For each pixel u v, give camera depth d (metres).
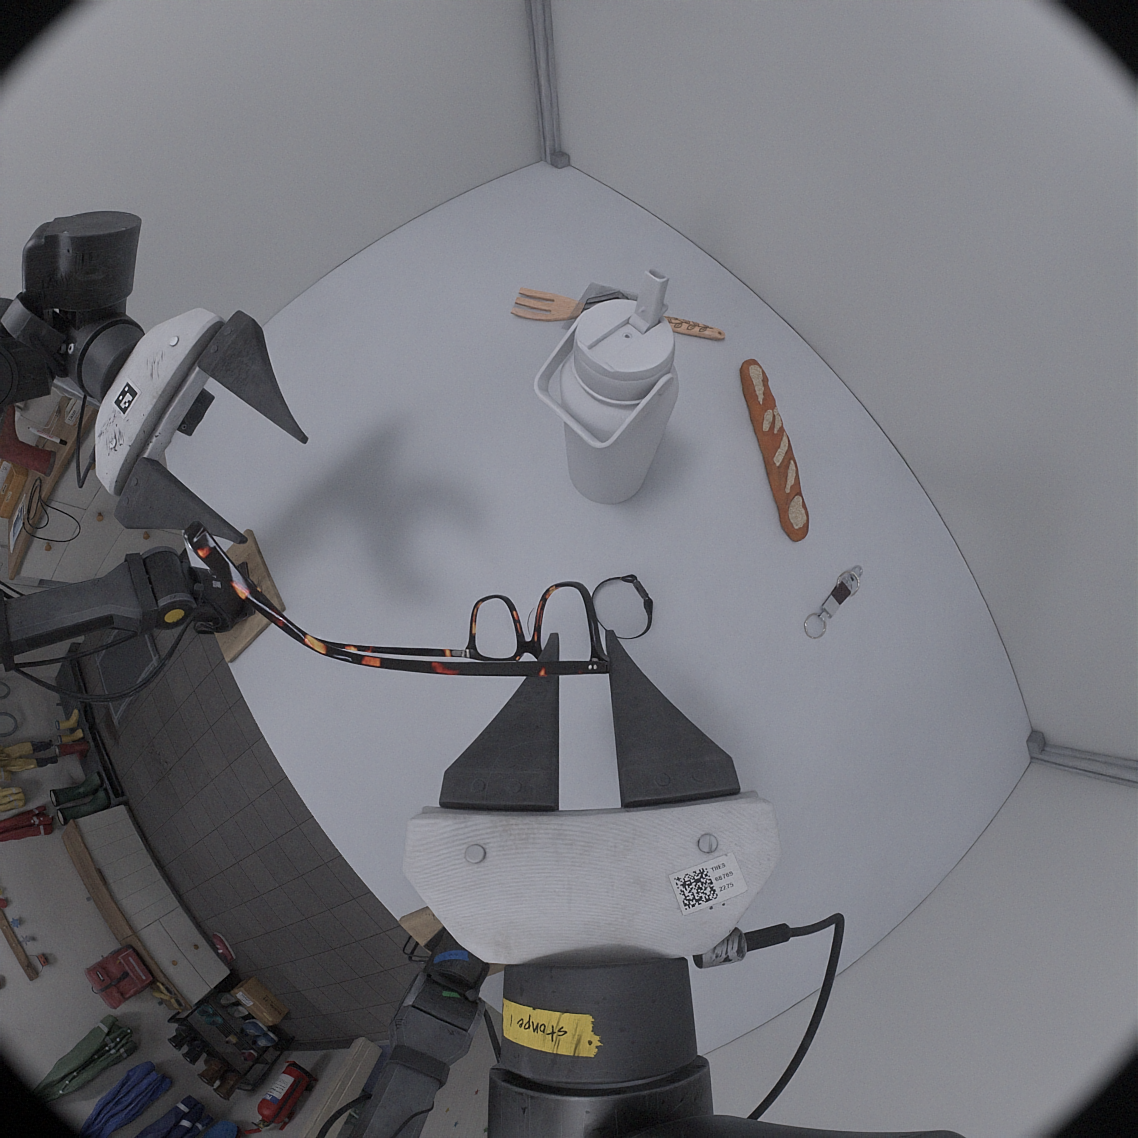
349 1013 1.093
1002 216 0.137
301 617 0.458
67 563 0.835
